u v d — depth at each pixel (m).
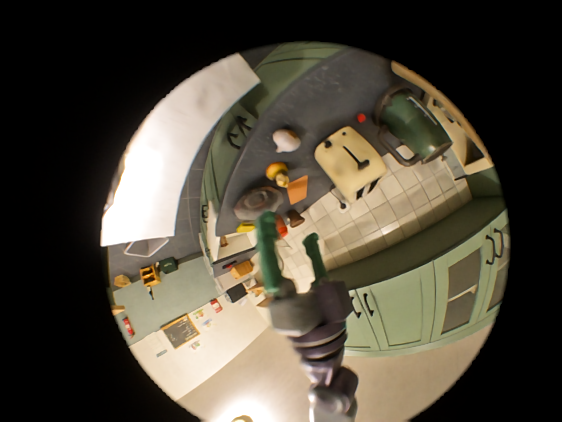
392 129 0.129
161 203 0.101
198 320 1.127
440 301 0.184
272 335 1.764
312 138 0.196
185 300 1.106
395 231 0.498
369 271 0.455
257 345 1.519
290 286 0.086
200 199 0.734
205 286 1.582
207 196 0.530
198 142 0.079
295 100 0.081
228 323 1.575
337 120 0.149
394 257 0.407
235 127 0.197
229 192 0.235
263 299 1.618
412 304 0.272
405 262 0.317
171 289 0.945
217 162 0.337
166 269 0.887
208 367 0.667
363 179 0.204
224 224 0.355
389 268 0.365
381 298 0.350
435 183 0.265
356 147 0.176
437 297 0.195
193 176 0.527
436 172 0.235
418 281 0.251
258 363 1.006
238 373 0.762
